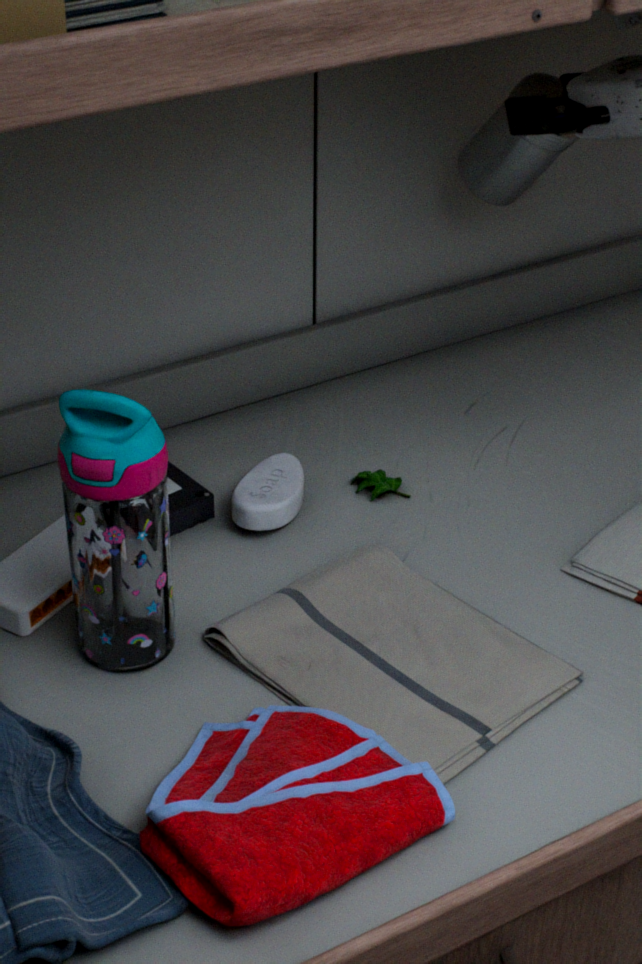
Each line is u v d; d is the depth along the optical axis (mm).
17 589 1201
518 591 1245
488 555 1286
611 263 1655
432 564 1275
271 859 955
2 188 1262
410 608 1216
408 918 954
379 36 961
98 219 1322
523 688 1135
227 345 1459
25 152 1257
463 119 1478
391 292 1534
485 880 980
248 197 1392
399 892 982
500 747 1094
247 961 936
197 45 898
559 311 1648
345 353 1519
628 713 1124
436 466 1398
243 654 1162
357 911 969
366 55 963
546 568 1271
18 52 844
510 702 1122
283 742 1061
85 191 1303
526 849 1013
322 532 1311
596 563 1265
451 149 1488
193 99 1315
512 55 1472
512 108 1334
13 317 1324
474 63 1453
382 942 944
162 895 968
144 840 978
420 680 1145
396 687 1138
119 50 874
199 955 939
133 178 1321
